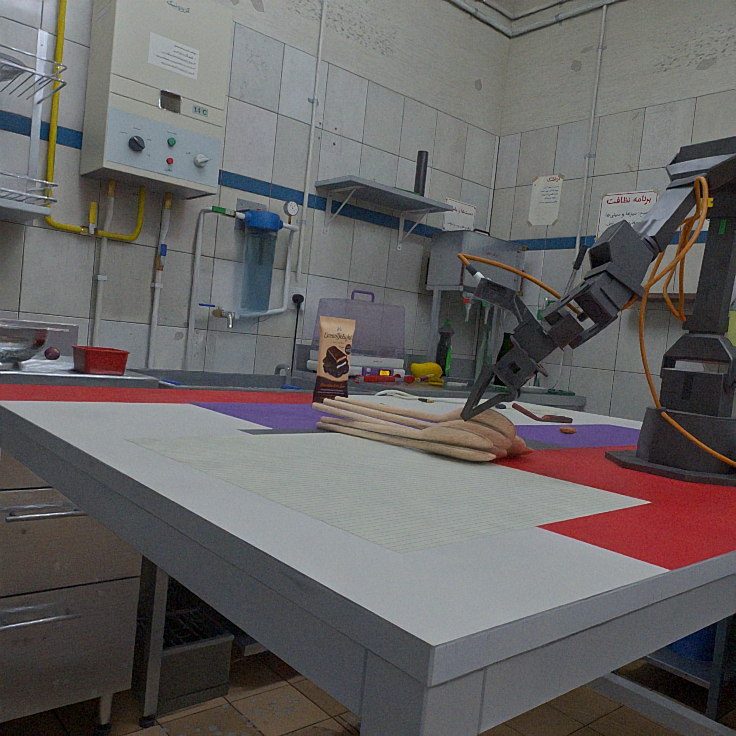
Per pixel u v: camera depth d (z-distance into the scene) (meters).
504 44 3.194
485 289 0.835
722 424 0.888
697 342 0.940
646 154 2.677
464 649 0.326
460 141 3.069
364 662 0.361
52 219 1.996
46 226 1.988
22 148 1.927
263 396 1.404
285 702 1.881
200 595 0.498
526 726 1.885
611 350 2.750
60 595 1.511
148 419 0.920
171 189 2.110
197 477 0.603
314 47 2.519
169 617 1.968
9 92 1.892
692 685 2.235
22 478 1.436
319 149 2.580
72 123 2.006
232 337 2.421
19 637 1.464
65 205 2.016
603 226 2.803
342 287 2.718
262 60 2.387
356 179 2.431
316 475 0.662
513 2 3.205
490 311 3.107
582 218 2.868
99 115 1.908
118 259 2.133
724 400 0.908
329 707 1.878
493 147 3.217
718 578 0.524
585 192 2.863
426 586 0.387
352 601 0.356
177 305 2.274
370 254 2.794
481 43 3.093
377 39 2.706
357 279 2.763
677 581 0.475
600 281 0.800
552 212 2.993
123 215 2.128
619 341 2.726
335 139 2.623
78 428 0.793
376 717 0.352
